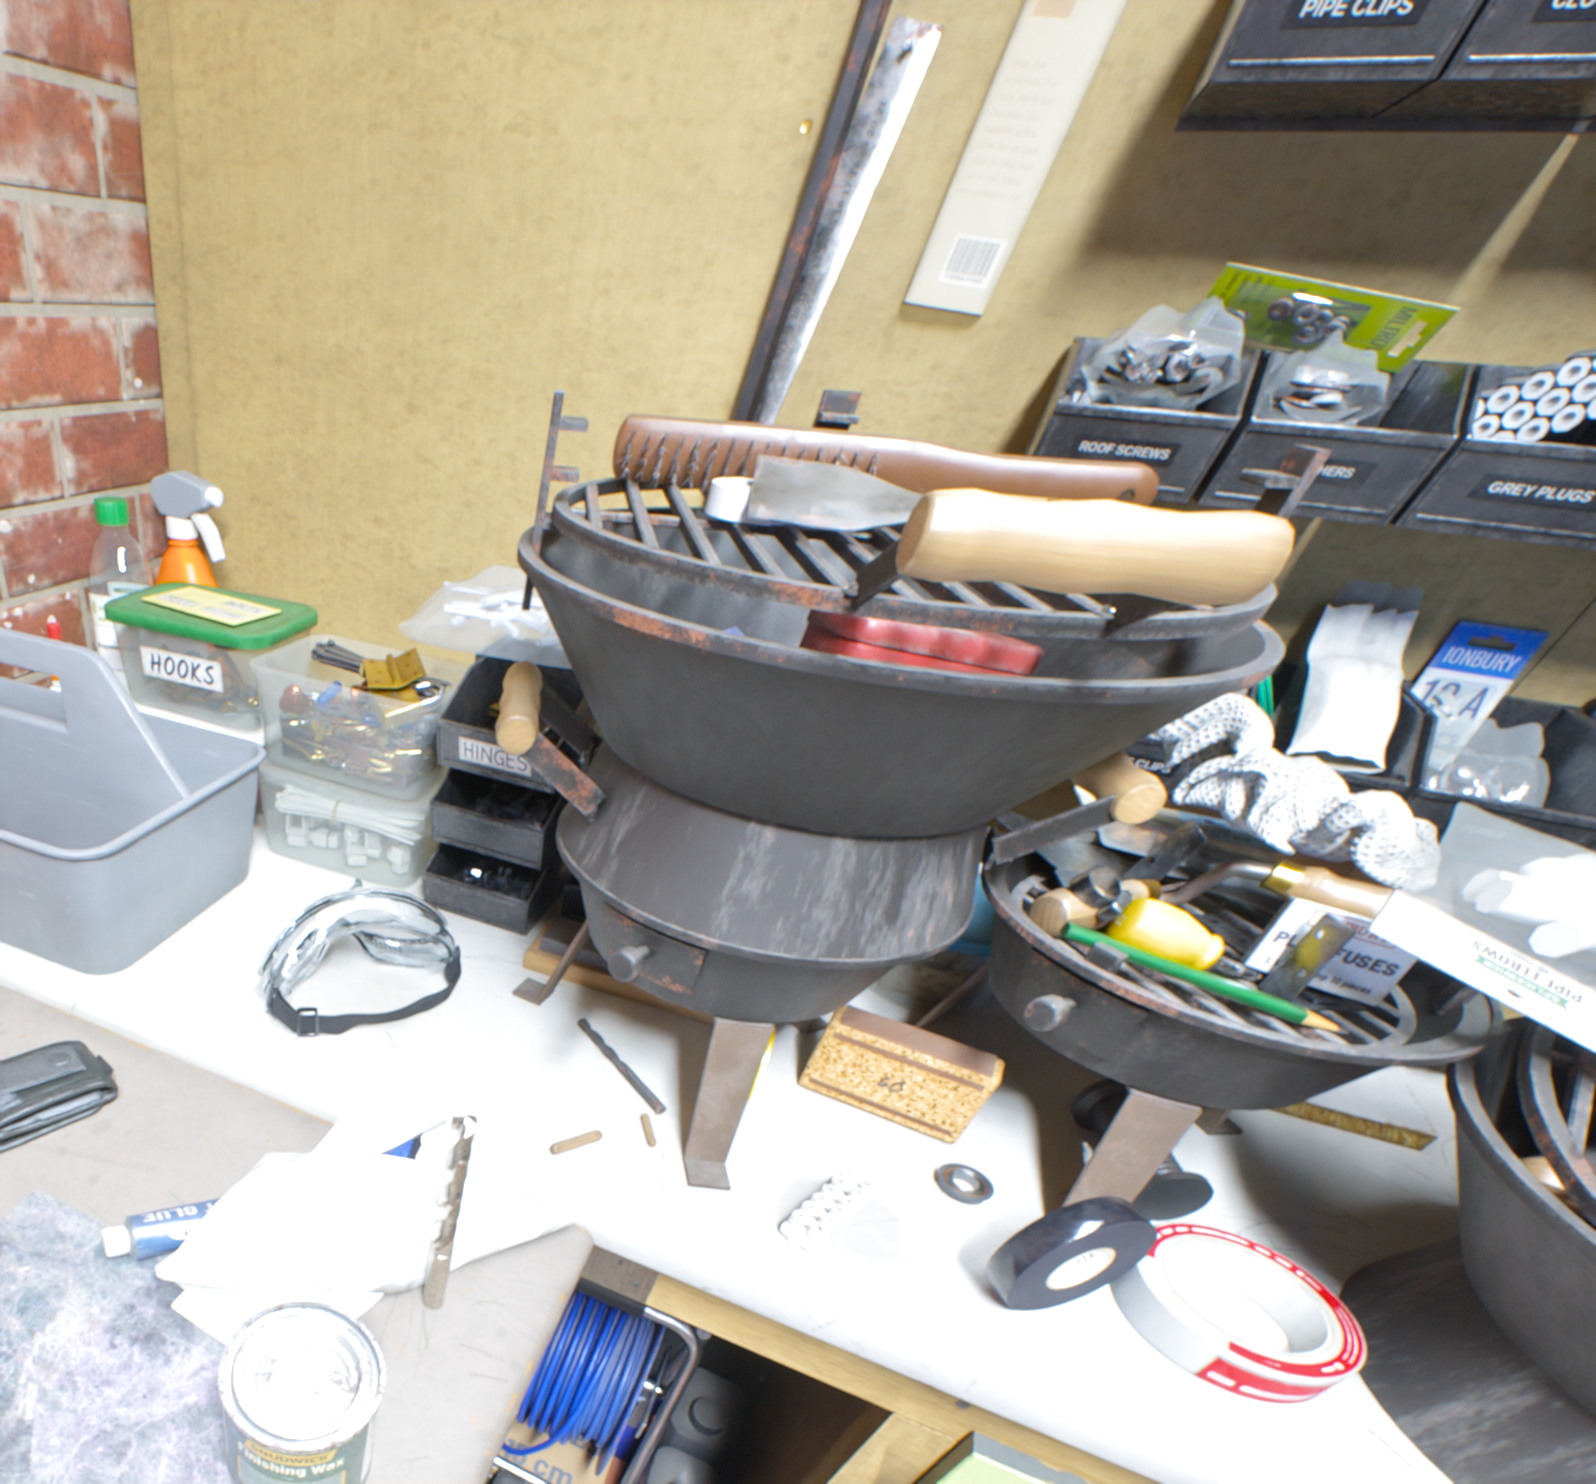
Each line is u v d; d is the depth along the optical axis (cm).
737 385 75.6
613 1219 56.2
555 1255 55.6
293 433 94.8
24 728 73.2
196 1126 62.4
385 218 80.3
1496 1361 44.9
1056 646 50.8
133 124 84.8
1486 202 54.3
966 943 68.0
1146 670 45.3
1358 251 57.4
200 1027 67.9
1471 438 50.1
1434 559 63.3
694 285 73.2
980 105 61.1
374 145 77.6
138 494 101.9
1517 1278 42.0
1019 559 27.4
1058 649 50.6
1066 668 49.8
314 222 83.0
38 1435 45.3
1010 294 65.4
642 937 51.9
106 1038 69.1
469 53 71.5
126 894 68.1
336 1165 54.6
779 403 74.7
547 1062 66.8
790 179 67.2
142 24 80.4
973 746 36.5
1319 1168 62.3
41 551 93.0
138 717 67.8
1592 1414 41.7
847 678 34.0
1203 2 54.8
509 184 74.9
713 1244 54.6
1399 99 49.3
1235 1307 53.0
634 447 50.3
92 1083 61.0
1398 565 64.3
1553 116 50.5
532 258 77.1
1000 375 68.0
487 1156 54.5
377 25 73.0
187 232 88.4
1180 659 43.8
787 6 62.5
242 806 77.8
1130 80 57.7
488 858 86.7
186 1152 60.5
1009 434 69.7
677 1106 63.9
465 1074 65.3
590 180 72.5
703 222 70.8
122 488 99.6
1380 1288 51.9
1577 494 49.9
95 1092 62.1
